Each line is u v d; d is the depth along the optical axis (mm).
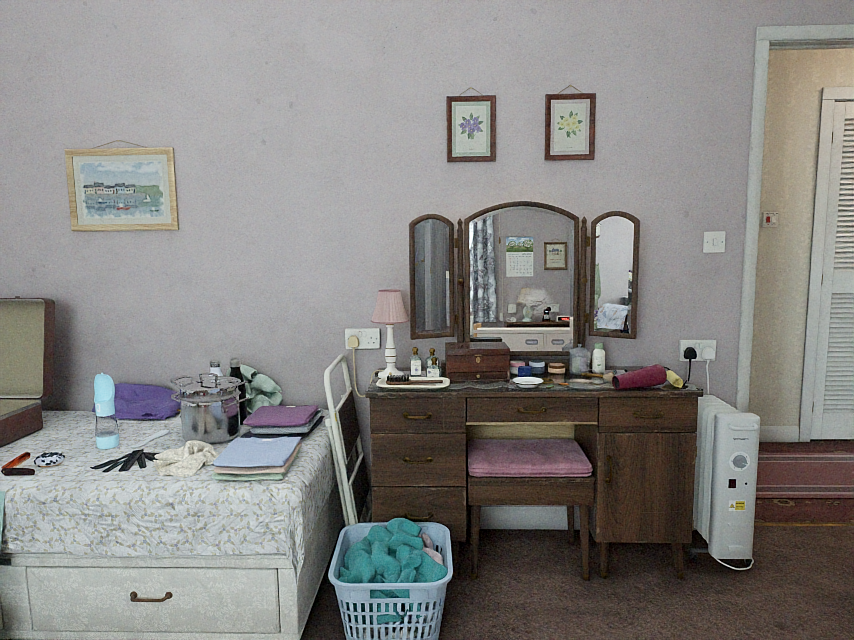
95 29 2614
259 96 2626
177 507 1894
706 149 2589
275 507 1883
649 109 2576
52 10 2610
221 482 1934
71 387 2828
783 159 3730
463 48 2571
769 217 3762
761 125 2556
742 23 2518
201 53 2612
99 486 1927
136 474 2011
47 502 1908
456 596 2304
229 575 1950
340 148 2643
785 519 2885
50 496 1911
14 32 2628
